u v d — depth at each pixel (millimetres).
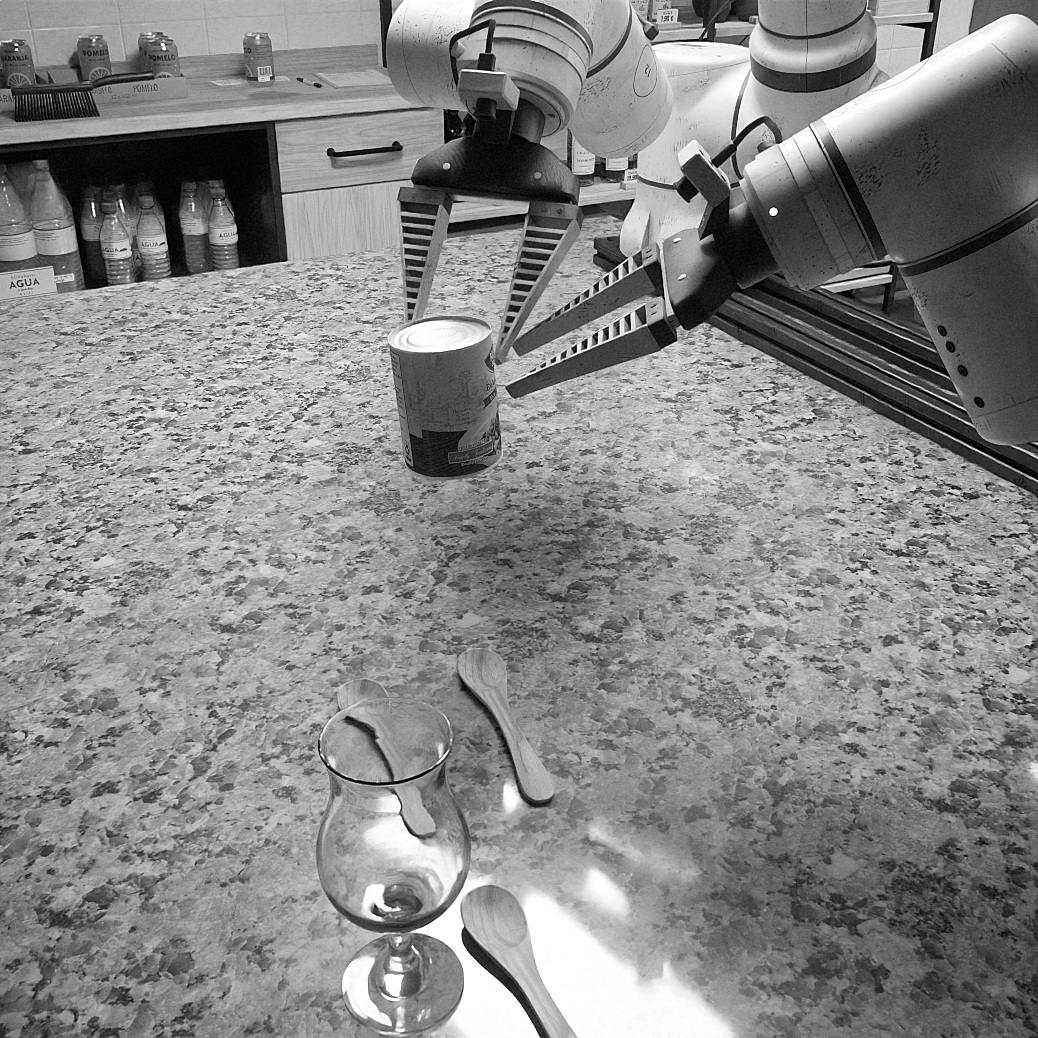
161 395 1430
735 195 1699
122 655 967
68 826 798
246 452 1294
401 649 975
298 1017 667
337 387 1452
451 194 925
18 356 1539
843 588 1057
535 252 893
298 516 1170
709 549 1116
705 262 795
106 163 2931
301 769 847
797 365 1496
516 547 1118
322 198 2764
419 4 1097
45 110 2465
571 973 694
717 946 711
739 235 795
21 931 720
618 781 837
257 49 2769
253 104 2631
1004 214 739
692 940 715
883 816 807
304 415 1379
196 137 3001
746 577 1073
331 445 1310
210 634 993
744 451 1298
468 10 1071
